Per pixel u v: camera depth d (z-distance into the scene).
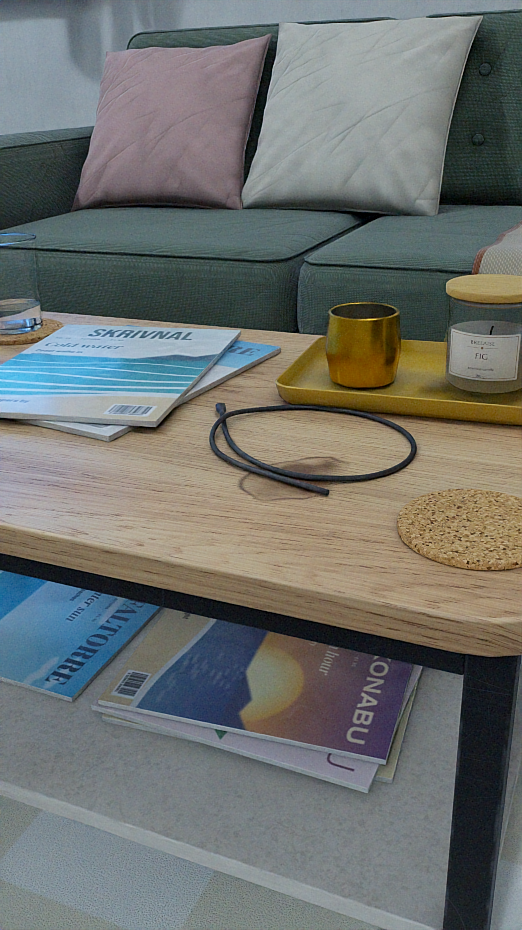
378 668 0.859
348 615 0.494
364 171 1.614
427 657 0.525
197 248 1.419
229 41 1.869
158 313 1.466
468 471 0.633
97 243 1.492
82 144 1.914
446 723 0.810
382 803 0.724
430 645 0.480
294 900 0.791
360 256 1.314
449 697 0.843
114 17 2.168
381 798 0.729
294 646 0.896
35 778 0.762
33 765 0.777
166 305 1.453
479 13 1.680
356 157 1.619
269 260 1.360
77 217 1.746
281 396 0.770
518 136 1.682
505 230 1.449
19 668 0.896
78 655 0.914
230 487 0.621
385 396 0.729
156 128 1.777
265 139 1.724
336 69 1.659
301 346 0.937
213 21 2.074
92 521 0.579
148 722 0.807
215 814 0.719
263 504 0.595
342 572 0.511
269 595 0.512
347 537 0.549
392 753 0.768
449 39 1.616
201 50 1.825
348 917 0.773
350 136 1.626
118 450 0.689
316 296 1.339
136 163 1.789
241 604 0.524
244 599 0.521
